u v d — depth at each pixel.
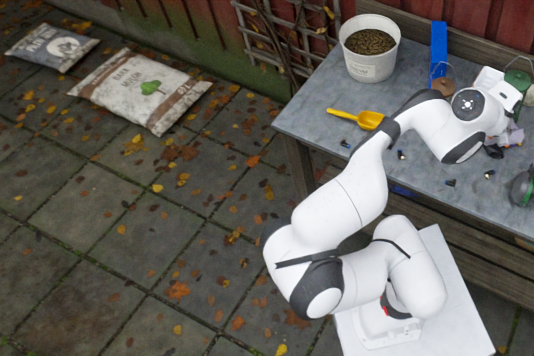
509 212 1.494
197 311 2.020
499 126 1.101
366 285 1.057
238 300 2.058
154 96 2.591
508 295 1.893
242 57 2.633
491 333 2.039
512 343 2.019
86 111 2.632
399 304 1.274
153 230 2.228
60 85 2.733
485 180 1.562
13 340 1.912
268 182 2.426
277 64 2.464
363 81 1.785
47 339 1.919
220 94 2.765
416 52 1.917
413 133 1.663
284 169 2.475
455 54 1.909
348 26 1.779
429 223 2.066
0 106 2.617
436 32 1.746
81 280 2.070
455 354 1.384
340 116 1.654
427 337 1.408
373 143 1.024
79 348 1.906
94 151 2.476
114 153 2.476
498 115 1.062
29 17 3.065
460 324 1.436
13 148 2.457
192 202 2.331
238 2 2.271
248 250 2.200
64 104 2.651
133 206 2.297
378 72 1.748
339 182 0.951
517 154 1.635
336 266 0.921
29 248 2.142
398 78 1.822
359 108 1.718
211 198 2.350
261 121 2.663
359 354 1.368
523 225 1.469
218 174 2.437
